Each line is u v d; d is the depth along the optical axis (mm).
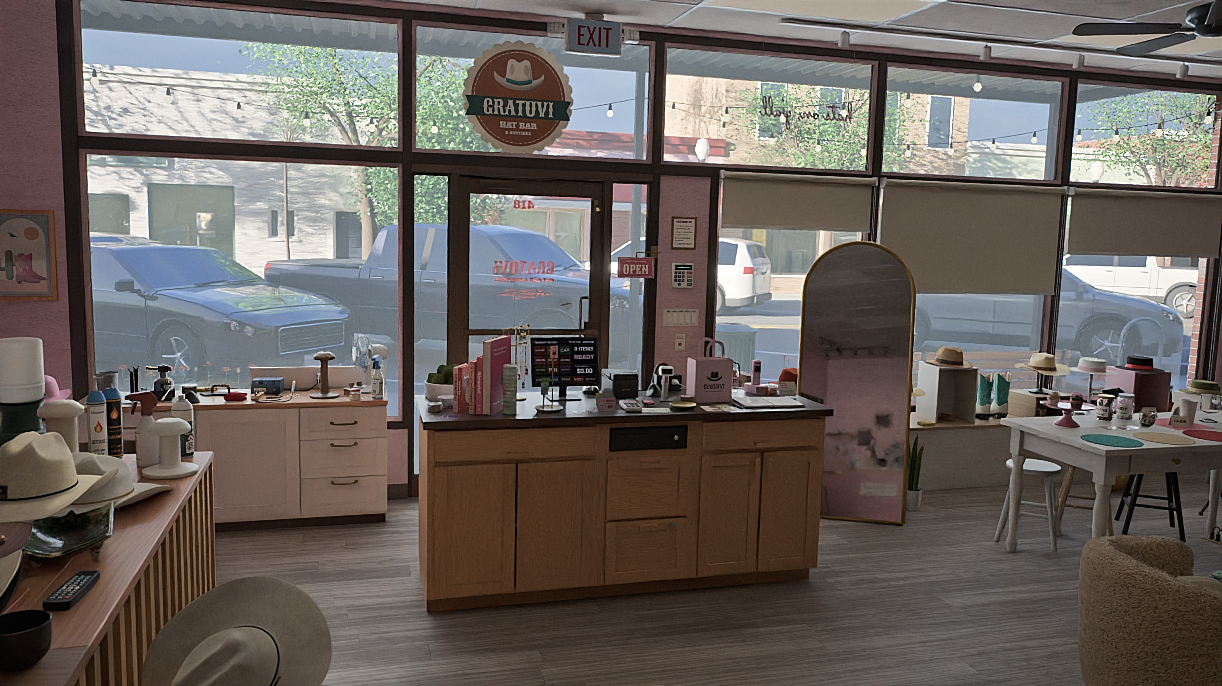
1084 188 6944
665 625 4020
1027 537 5354
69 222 5071
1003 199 6743
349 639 3800
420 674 3520
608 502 4171
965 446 6349
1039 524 5607
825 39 6113
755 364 4760
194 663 1852
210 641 1878
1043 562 4942
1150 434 4729
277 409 5005
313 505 5120
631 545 4237
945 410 6663
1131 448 4407
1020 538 5332
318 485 5114
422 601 4205
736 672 3606
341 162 5475
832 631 4005
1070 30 5661
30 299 5047
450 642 3798
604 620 4054
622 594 4344
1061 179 6901
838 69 8804
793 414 4353
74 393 5181
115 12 7111
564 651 3745
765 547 4424
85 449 4946
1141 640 3049
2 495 2090
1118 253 7072
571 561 4165
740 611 4191
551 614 4102
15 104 4935
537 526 4100
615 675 3555
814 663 3700
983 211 6707
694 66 8614
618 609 4176
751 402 4458
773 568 4450
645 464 4171
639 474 4205
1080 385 7670
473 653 3706
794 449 4425
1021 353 7405
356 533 5104
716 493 4325
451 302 5729
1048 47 6097
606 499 4174
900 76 8923
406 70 5492
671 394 4687
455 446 3945
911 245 6571
